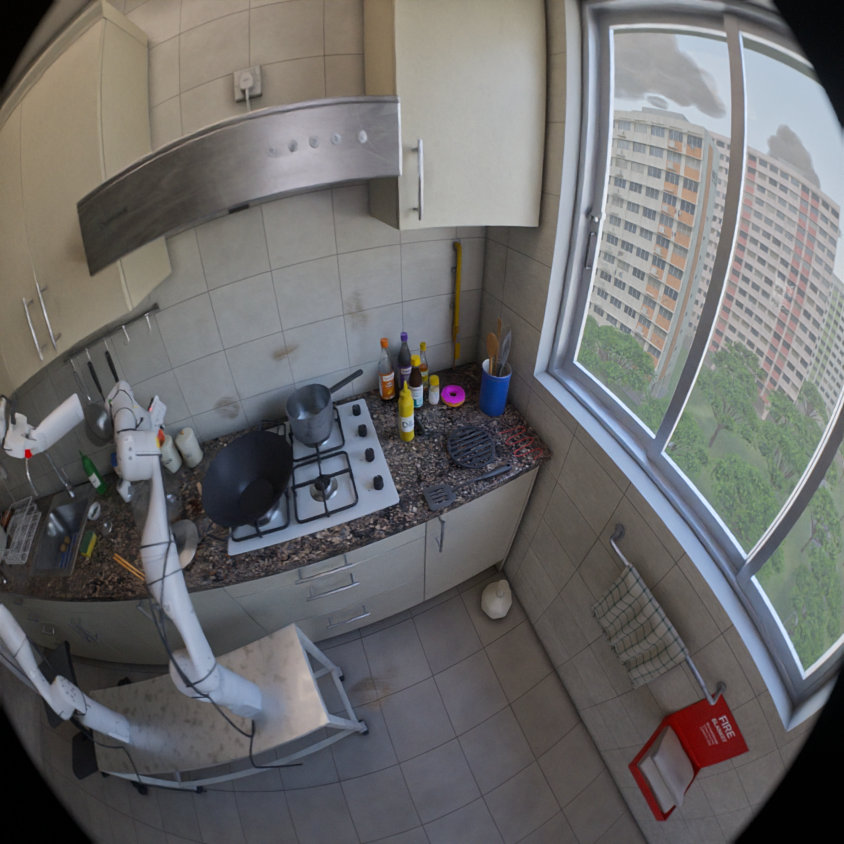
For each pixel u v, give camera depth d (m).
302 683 0.619
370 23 0.541
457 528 1.057
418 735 0.958
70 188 0.250
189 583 0.636
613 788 0.556
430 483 0.939
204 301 0.837
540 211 0.823
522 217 0.803
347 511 0.858
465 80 0.547
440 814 0.669
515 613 1.367
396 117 0.440
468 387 1.302
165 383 0.885
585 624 0.898
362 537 0.803
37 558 0.422
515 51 0.526
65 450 0.699
